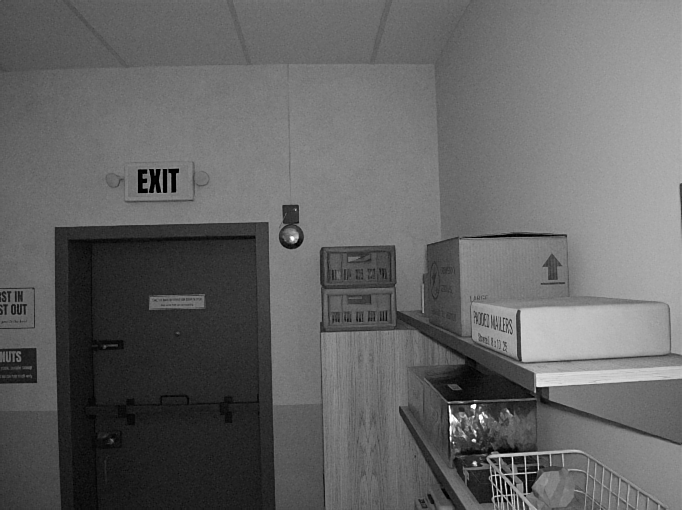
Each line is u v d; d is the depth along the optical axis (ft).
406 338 6.535
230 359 8.753
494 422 4.297
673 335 2.815
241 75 8.101
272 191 8.059
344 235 8.091
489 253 3.742
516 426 4.305
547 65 4.284
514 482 3.624
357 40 7.360
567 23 3.907
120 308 8.690
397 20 6.782
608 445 3.485
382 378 6.502
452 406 4.284
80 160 7.926
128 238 7.919
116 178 7.685
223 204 8.013
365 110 8.180
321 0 6.226
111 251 8.717
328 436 6.441
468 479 3.835
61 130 7.927
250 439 8.720
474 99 6.286
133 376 8.660
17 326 7.777
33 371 7.765
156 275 8.741
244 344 8.774
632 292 3.198
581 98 3.752
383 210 8.136
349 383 6.479
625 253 3.265
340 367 6.480
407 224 8.147
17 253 7.825
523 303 2.914
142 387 8.661
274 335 7.980
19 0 5.887
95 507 8.453
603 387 2.370
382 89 8.206
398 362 6.519
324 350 6.478
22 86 7.920
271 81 8.121
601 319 2.627
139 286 8.720
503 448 4.293
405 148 8.190
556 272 3.763
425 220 8.164
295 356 7.985
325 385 6.463
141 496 8.592
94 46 7.228
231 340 8.765
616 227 3.360
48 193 7.882
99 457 8.580
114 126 7.971
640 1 2.998
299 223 8.062
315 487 7.926
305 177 8.093
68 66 7.872
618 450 3.363
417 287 8.119
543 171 4.439
